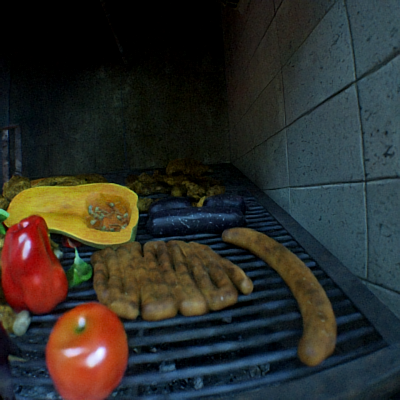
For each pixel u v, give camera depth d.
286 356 0.221
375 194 0.289
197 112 1.091
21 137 0.993
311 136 0.436
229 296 0.278
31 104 0.999
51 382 0.195
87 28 1.027
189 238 0.451
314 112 0.419
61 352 0.159
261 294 0.301
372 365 0.192
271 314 0.692
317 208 0.431
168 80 1.075
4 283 0.251
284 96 0.535
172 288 0.294
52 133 1.012
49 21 1.003
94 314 0.187
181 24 1.081
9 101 0.980
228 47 1.018
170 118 1.077
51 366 0.158
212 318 0.273
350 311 0.345
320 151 0.409
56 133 1.014
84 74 1.028
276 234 0.450
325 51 0.368
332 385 0.183
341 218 0.363
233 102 1.000
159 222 0.434
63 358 0.156
